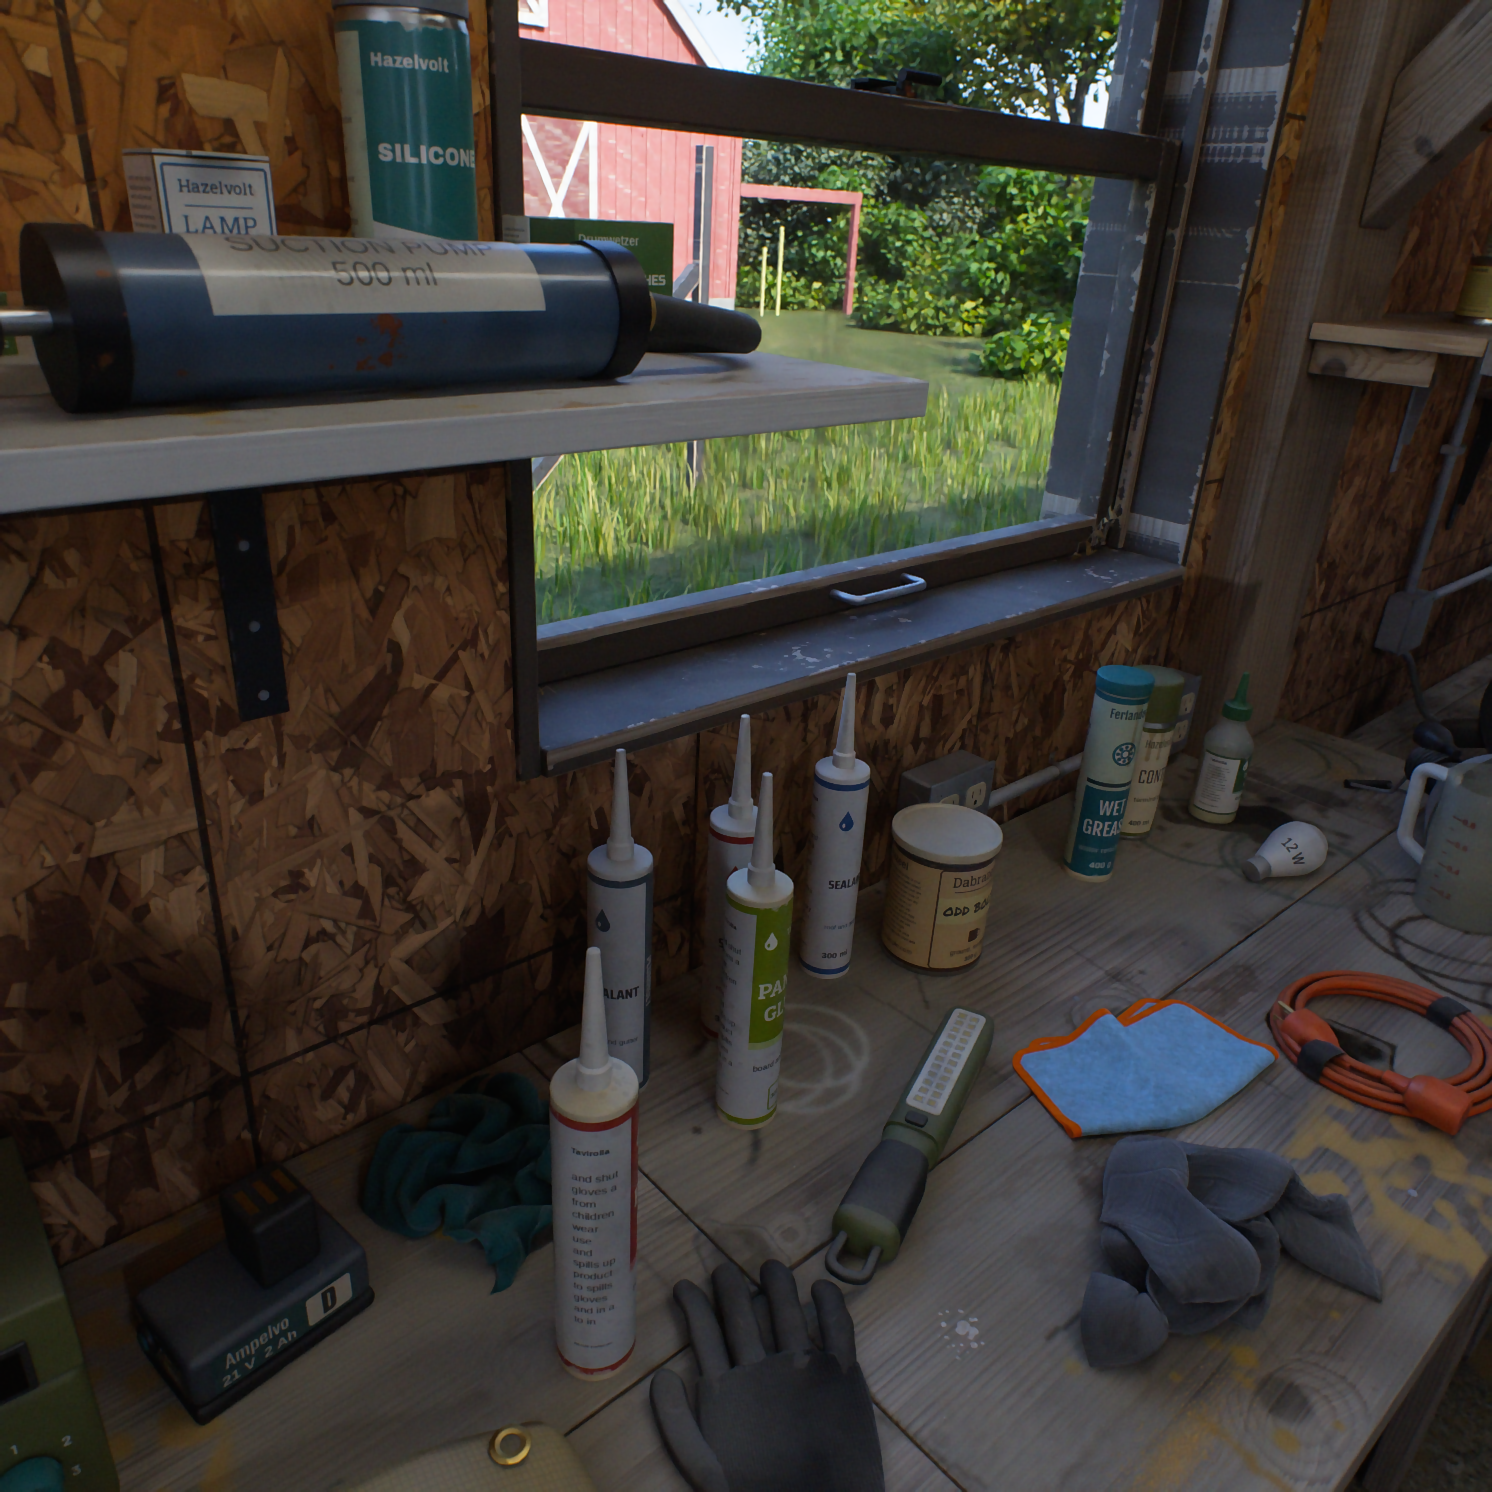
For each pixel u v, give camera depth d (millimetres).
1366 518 1828
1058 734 1405
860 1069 967
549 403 449
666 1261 781
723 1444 650
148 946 722
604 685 992
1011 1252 801
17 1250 564
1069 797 1452
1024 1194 850
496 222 709
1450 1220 847
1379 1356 740
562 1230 652
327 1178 832
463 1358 708
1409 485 1903
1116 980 1100
